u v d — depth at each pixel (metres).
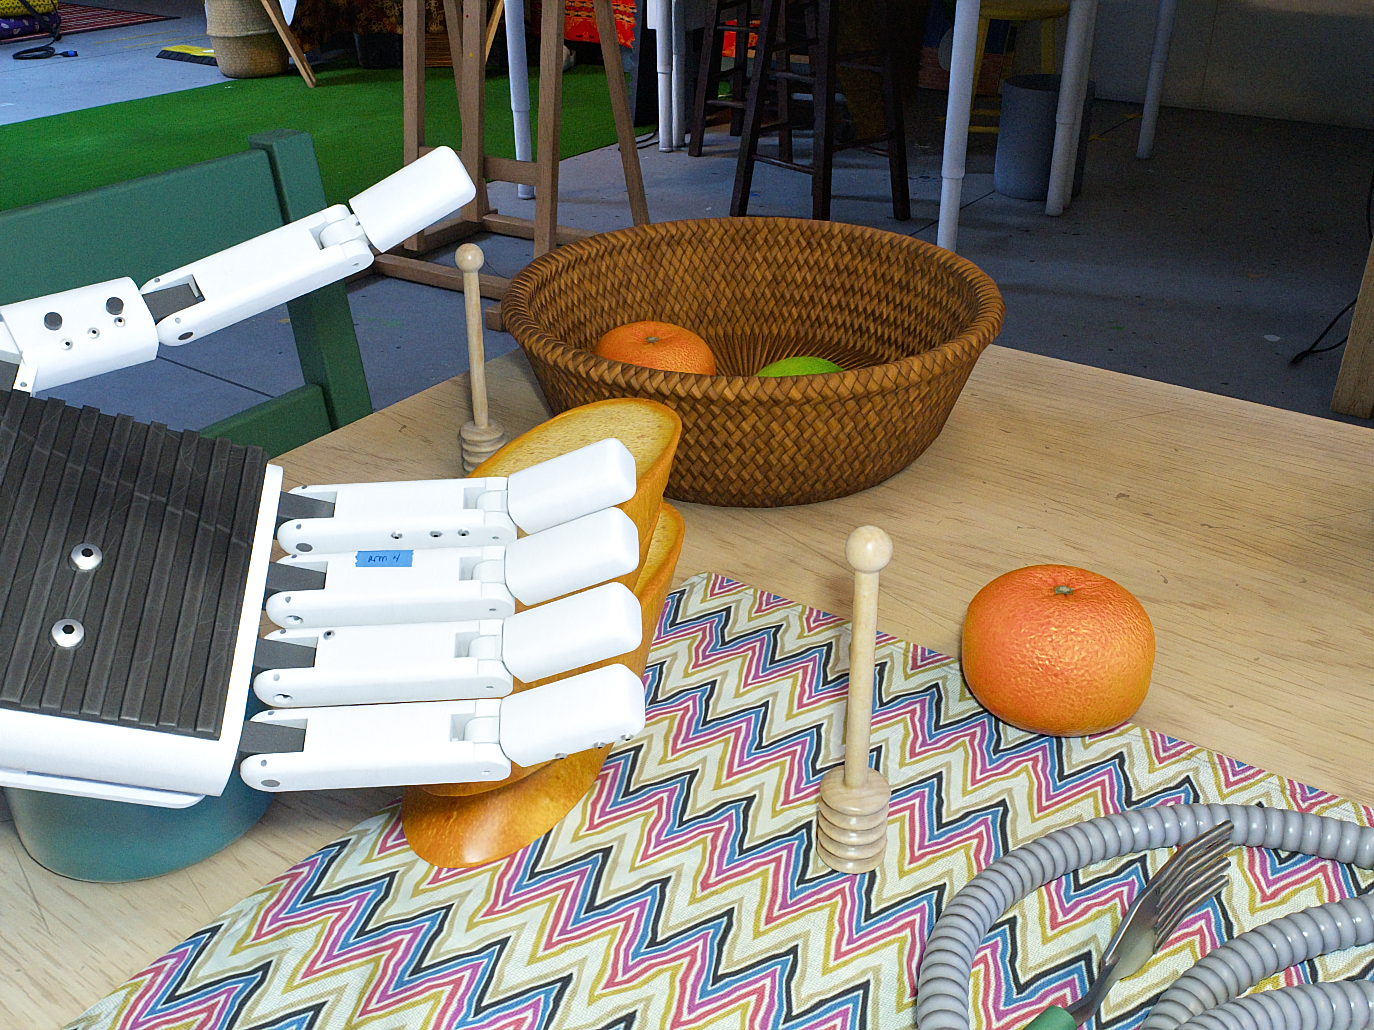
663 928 0.364
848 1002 0.342
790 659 0.477
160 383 2.611
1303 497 0.585
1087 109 3.622
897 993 0.344
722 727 0.443
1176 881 0.353
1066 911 0.369
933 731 0.440
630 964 0.353
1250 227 3.468
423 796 0.398
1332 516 0.569
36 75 5.547
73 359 0.301
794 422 0.536
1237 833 0.384
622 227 3.522
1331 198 3.704
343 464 0.622
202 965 0.354
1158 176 3.932
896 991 0.345
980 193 3.785
